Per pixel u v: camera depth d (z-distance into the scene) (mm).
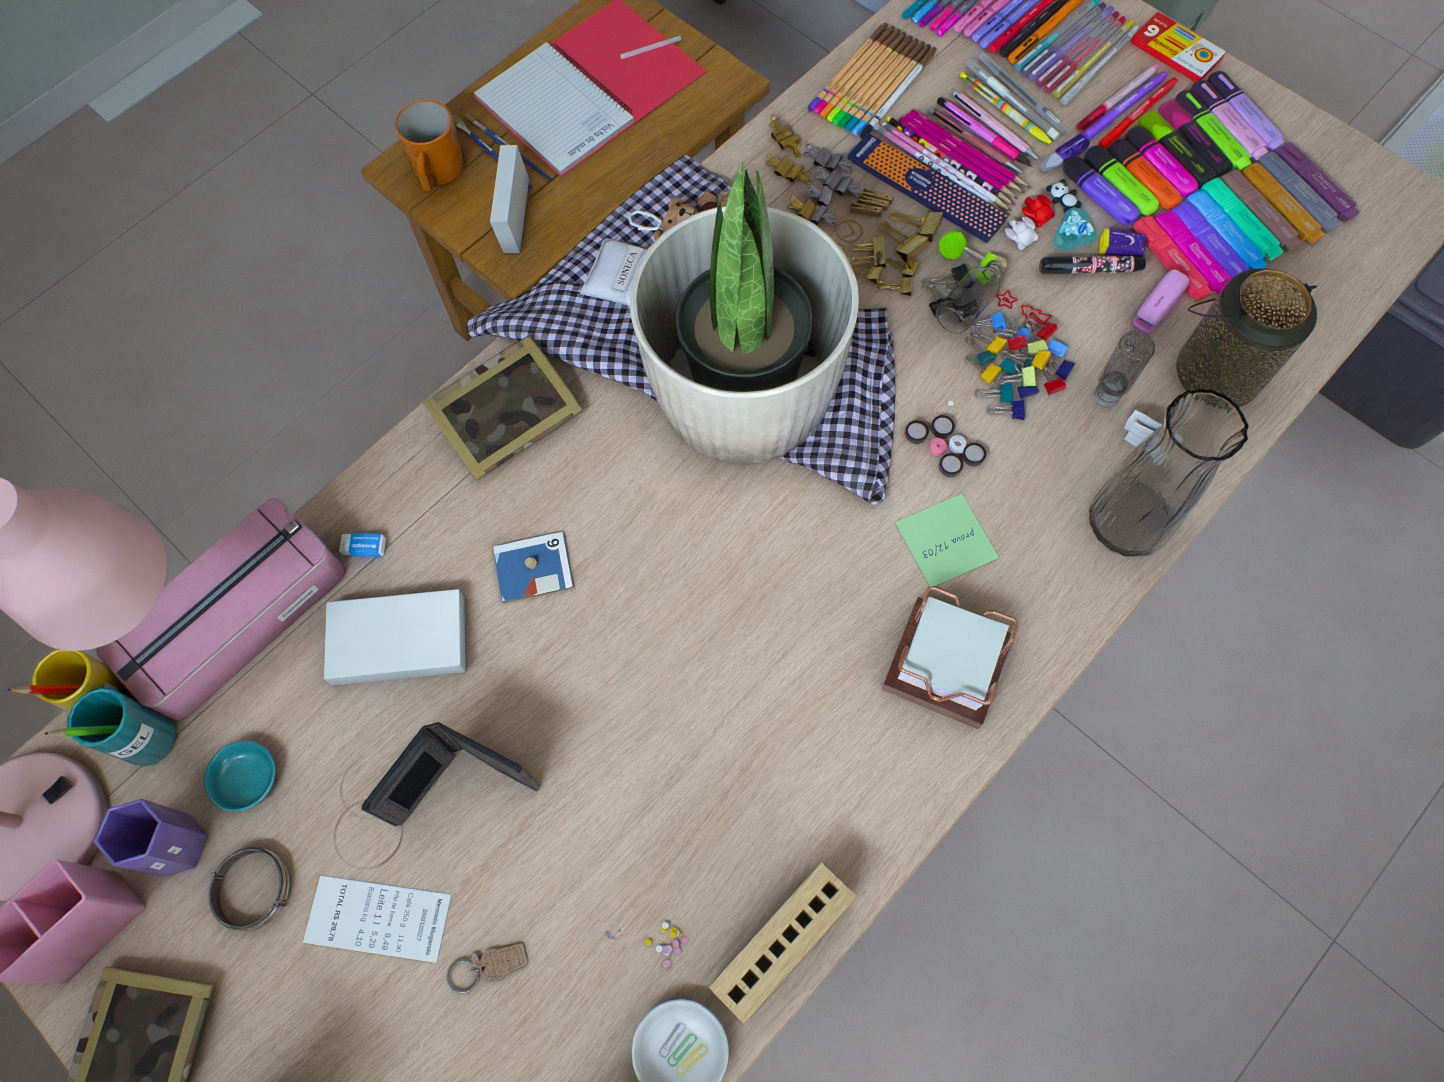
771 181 1289
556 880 1002
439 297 2128
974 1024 1638
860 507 1134
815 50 2344
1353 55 2316
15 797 1014
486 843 1015
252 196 2225
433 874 1006
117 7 2242
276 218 2204
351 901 997
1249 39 2337
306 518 1139
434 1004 965
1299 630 1855
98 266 2167
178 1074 928
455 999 966
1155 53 1345
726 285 978
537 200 1655
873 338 1197
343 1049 953
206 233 2193
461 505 1142
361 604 1078
